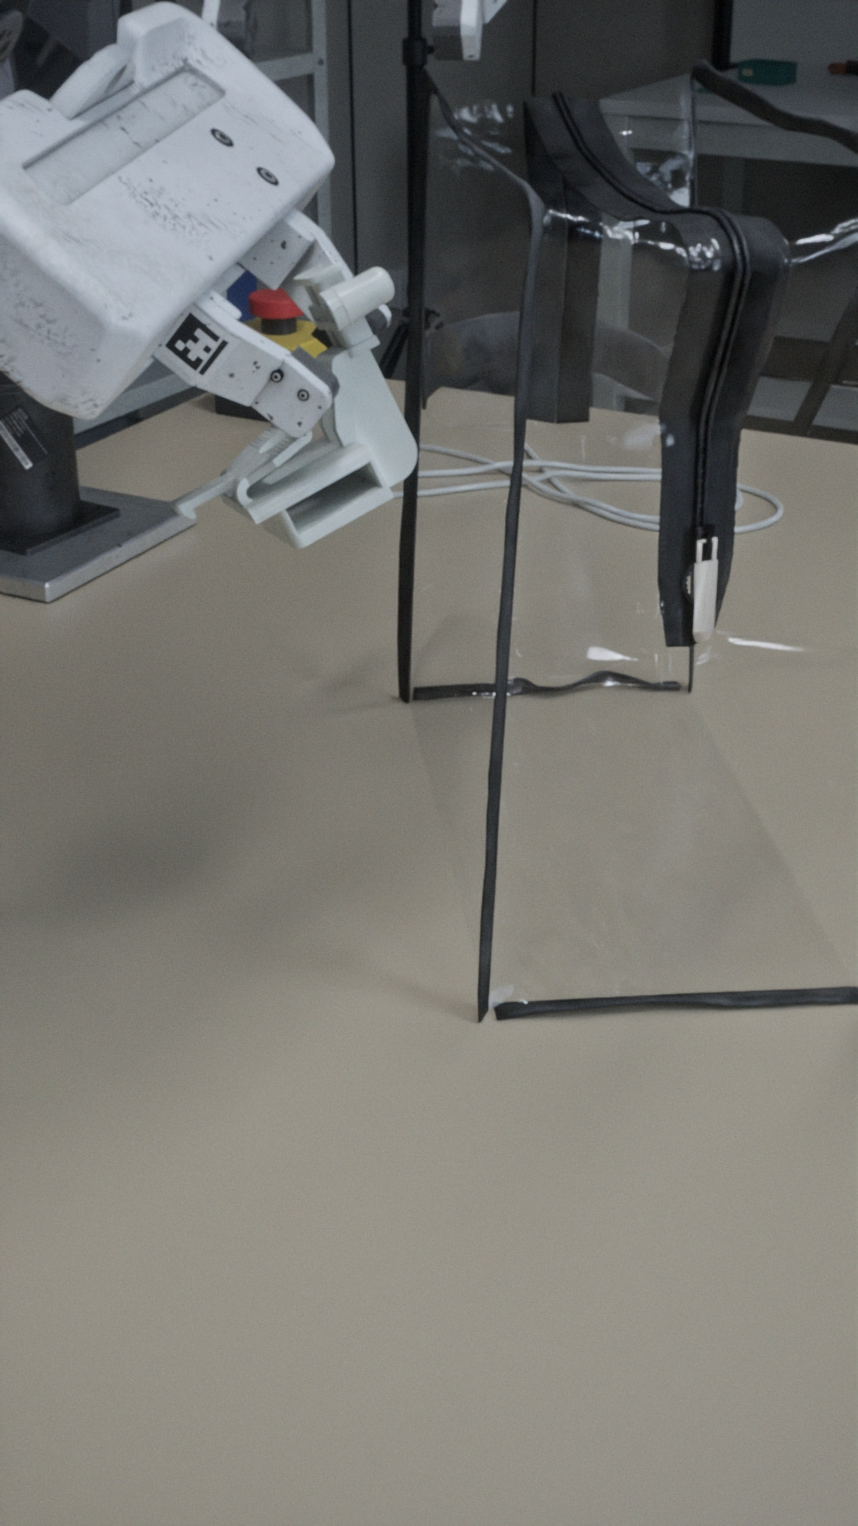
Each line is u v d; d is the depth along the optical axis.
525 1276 0.543
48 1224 0.564
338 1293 0.538
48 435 1.033
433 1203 0.572
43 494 1.044
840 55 3.992
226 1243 0.557
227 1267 0.547
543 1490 0.475
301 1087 0.624
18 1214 0.568
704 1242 0.556
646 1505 0.470
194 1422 0.495
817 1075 0.628
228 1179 0.582
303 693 0.900
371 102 3.873
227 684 0.909
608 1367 0.512
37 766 0.833
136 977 0.683
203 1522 0.466
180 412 1.315
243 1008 0.665
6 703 0.891
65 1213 0.569
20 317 0.480
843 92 3.528
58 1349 0.519
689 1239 0.557
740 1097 0.618
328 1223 0.564
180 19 0.603
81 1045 0.646
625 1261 0.549
